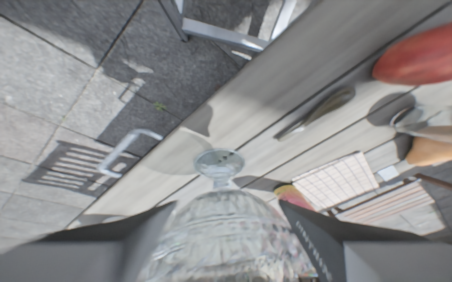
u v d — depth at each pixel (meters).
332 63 0.155
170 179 0.236
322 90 0.176
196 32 0.422
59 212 1.045
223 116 0.179
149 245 0.065
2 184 0.838
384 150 0.249
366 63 0.159
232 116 0.180
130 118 0.684
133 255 0.054
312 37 0.139
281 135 0.206
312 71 0.158
